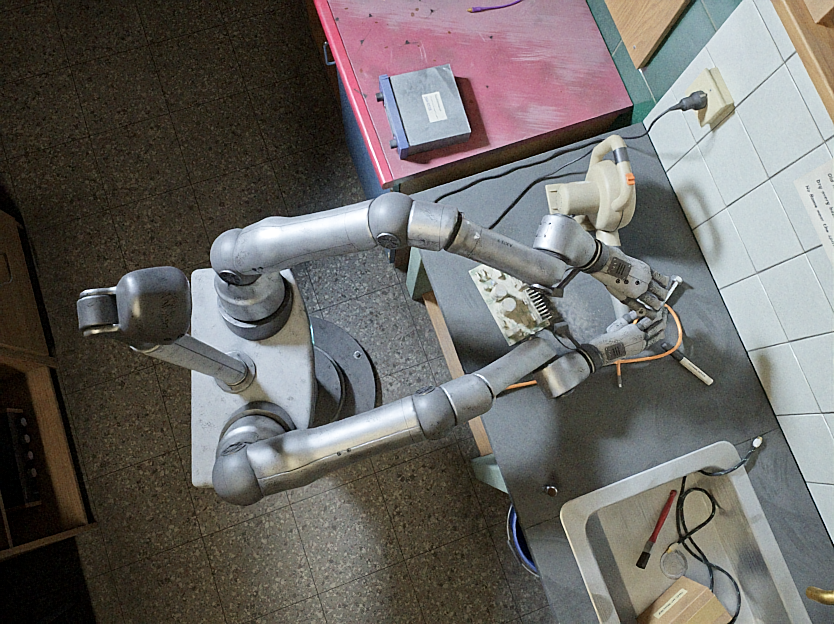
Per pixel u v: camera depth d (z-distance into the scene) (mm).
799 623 1305
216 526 2081
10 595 2002
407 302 2273
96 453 2104
